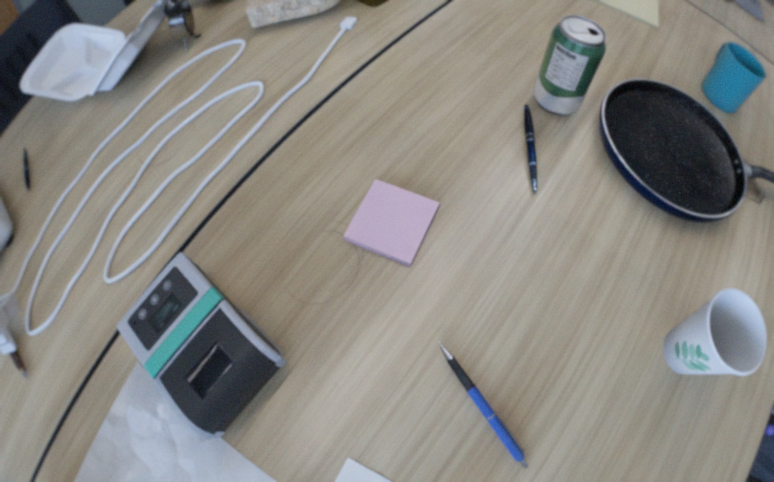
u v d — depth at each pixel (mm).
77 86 501
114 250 402
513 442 336
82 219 422
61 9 586
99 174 444
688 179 428
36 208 432
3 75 559
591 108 469
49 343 369
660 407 351
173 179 435
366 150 442
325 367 366
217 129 458
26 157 457
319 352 371
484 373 365
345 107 464
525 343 373
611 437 344
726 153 441
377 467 339
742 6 626
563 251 403
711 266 400
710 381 358
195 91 484
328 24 523
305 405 355
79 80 504
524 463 332
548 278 394
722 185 425
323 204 420
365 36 511
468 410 354
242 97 476
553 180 431
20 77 614
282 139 453
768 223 421
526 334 376
